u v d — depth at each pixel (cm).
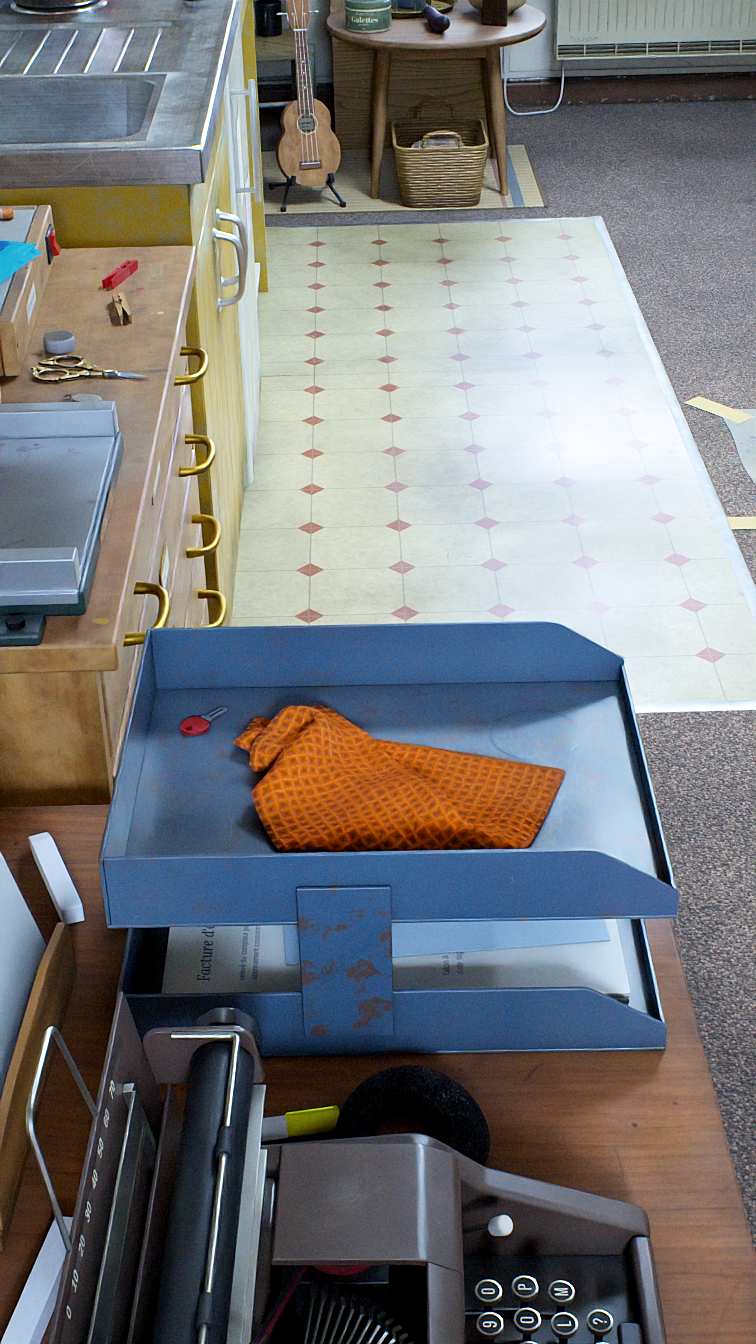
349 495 343.4
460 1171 92.3
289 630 123.6
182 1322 79.5
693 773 262.5
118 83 258.5
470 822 111.4
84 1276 79.9
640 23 564.1
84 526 142.7
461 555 321.6
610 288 438.6
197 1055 94.5
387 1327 84.8
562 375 392.2
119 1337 83.5
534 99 587.2
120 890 102.8
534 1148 103.1
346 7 482.2
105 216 229.8
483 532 329.1
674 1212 98.9
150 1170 92.8
